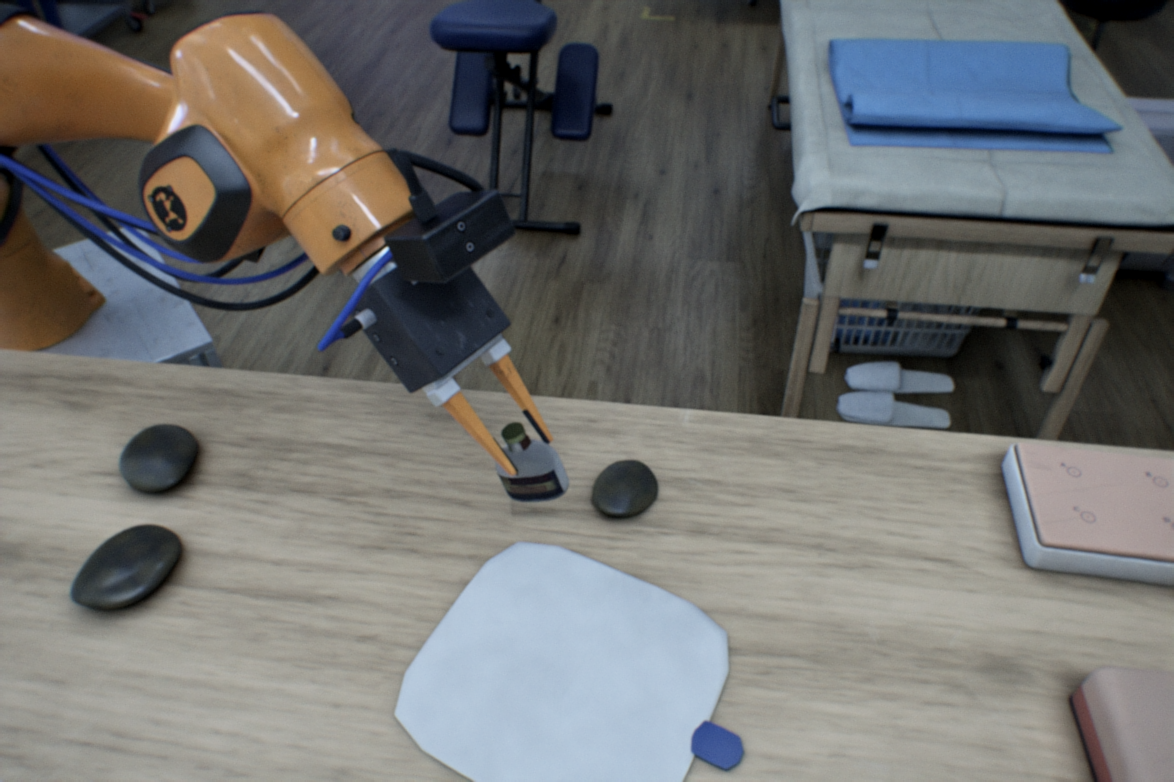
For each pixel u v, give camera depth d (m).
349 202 0.563
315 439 0.823
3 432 0.835
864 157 1.621
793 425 0.829
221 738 0.609
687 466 0.792
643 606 0.679
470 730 0.606
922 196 1.542
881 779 0.582
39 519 0.756
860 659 0.647
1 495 0.777
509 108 3.377
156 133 0.715
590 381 2.205
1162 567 0.674
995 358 2.251
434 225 0.512
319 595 0.695
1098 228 1.547
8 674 0.647
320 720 0.617
